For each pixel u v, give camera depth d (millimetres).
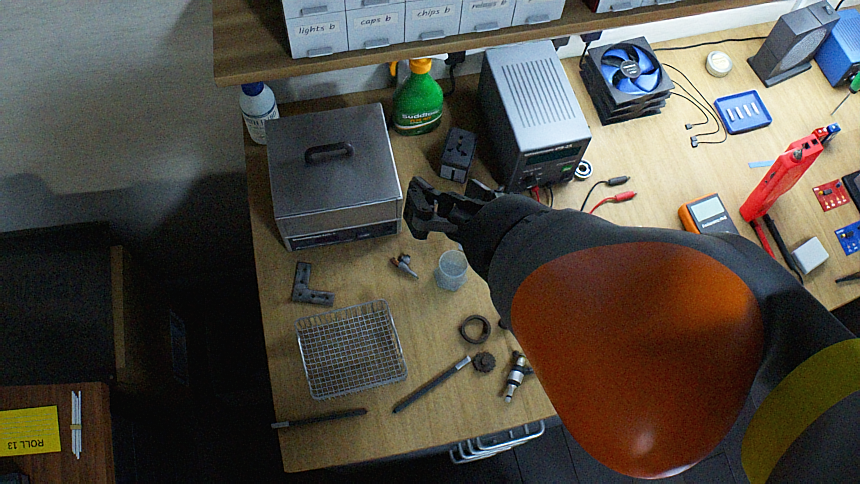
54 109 987
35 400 831
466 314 884
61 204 1222
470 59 1137
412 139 1074
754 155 1068
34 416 812
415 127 1054
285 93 1093
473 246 475
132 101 1018
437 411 791
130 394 1285
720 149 1076
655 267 317
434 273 924
